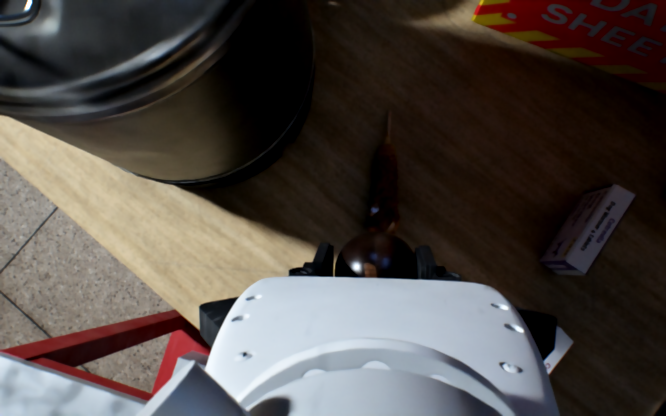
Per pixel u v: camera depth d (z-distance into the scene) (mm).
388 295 178
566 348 440
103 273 1383
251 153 431
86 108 249
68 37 229
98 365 1357
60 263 1390
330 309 163
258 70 316
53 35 229
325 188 522
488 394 107
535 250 509
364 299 173
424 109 528
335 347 110
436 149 523
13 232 1403
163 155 354
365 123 528
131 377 1351
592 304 502
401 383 94
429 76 532
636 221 510
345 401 88
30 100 240
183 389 82
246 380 125
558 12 464
